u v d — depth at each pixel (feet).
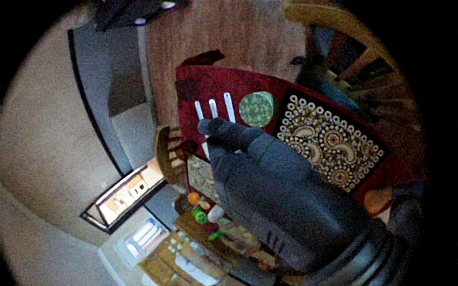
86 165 4.107
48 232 2.543
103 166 4.951
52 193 2.827
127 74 3.565
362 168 0.595
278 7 0.762
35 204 2.018
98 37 1.483
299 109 0.761
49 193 2.681
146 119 5.404
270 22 1.196
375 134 0.393
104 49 2.050
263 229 0.212
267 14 1.046
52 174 2.677
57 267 1.834
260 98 0.708
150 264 6.240
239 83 0.925
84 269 3.386
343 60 0.684
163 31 2.423
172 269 6.004
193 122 1.586
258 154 0.222
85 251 4.674
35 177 1.925
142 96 4.845
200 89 1.188
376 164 0.468
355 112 0.790
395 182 0.332
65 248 3.133
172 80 3.971
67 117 2.487
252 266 6.553
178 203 3.911
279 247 0.191
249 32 1.643
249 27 1.531
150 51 3.328
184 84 1.066
